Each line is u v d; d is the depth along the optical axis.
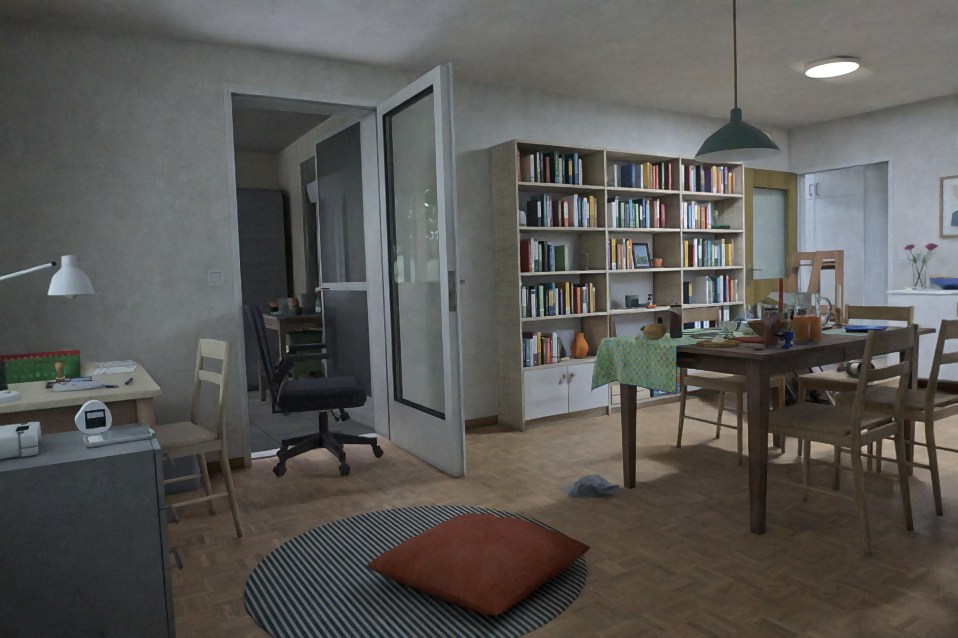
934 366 2.723
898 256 5.668
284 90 3.874
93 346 3.417
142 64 3.478
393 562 2.263
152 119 3.517
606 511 2.964
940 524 2.661
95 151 3.383
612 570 2.375
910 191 5.548
